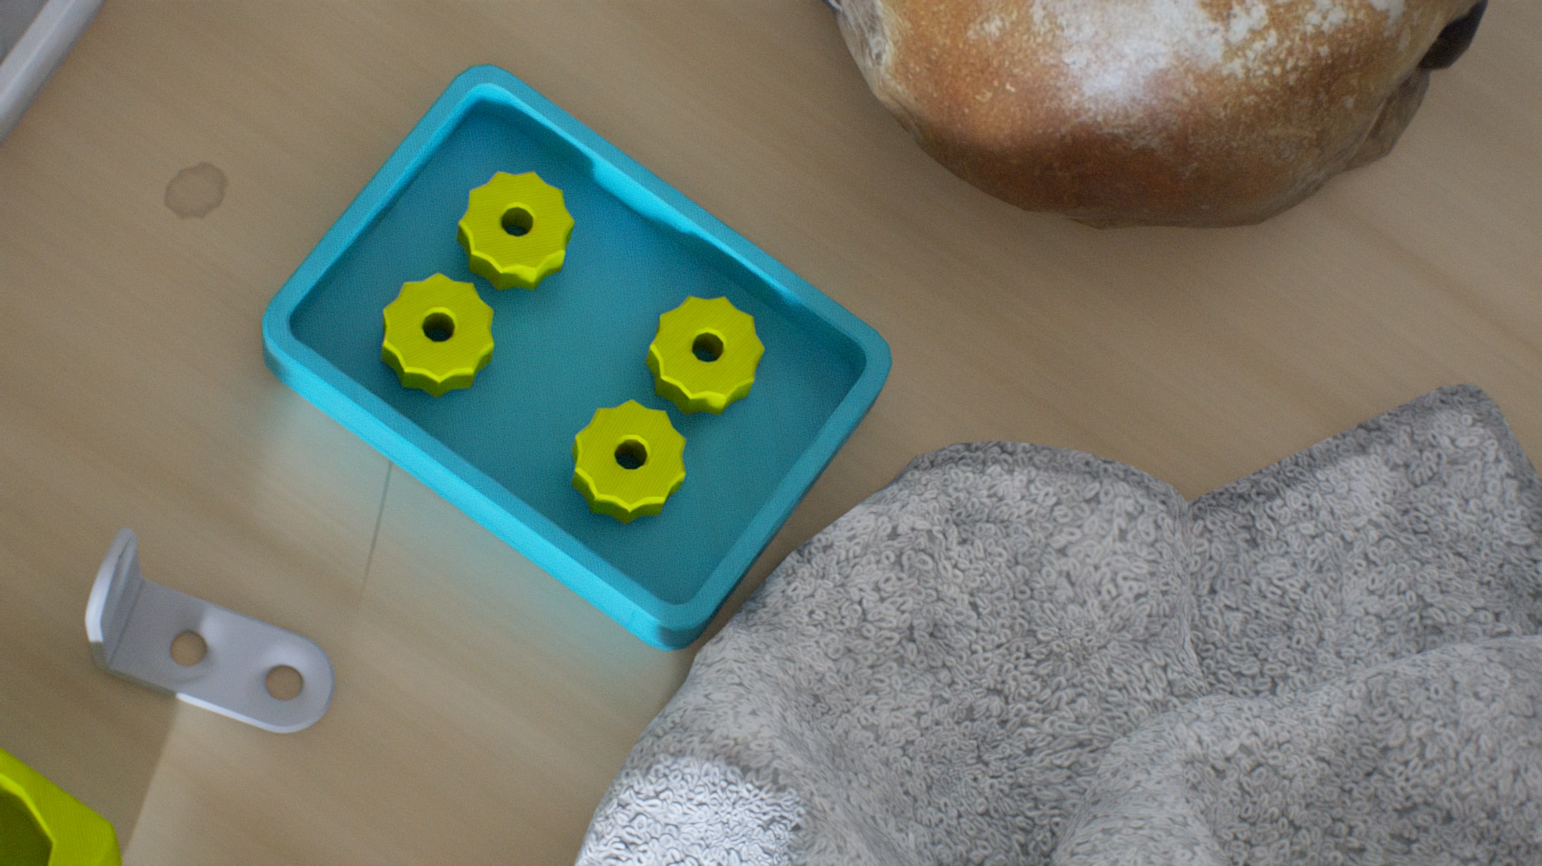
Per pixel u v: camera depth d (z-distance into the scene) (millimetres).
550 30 512
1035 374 506
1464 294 518
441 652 484
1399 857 465
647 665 487
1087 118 477
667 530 490
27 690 476
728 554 481
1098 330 509
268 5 508
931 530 484
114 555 452
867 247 509
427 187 500
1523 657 475
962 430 503
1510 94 528
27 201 495
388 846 476
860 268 508
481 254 489
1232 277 514
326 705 478
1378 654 495
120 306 492
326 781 477
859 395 489
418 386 489
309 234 499
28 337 490
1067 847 439
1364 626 497
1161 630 476
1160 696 474
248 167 501
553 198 492
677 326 489
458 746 481
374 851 475
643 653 488
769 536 483
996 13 476
